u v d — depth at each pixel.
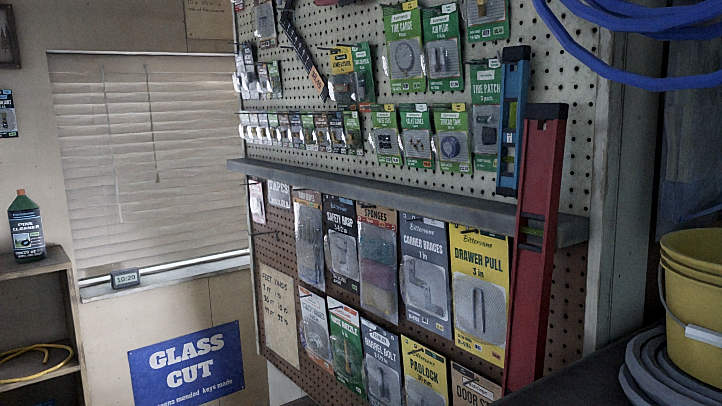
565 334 0.866
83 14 2.045
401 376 1.253
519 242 0.796
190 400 2.507
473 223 0.895
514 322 0.810
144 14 2.167
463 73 0.968
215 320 2.525
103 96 2.264
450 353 1.101
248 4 1.644
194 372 2.499
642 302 0.899
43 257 1.914
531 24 0.839
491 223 0.862
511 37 0.873
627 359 0.666
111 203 2.328
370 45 1.179
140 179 2.385
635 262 0.867
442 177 1.050
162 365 2.408
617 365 0.749
